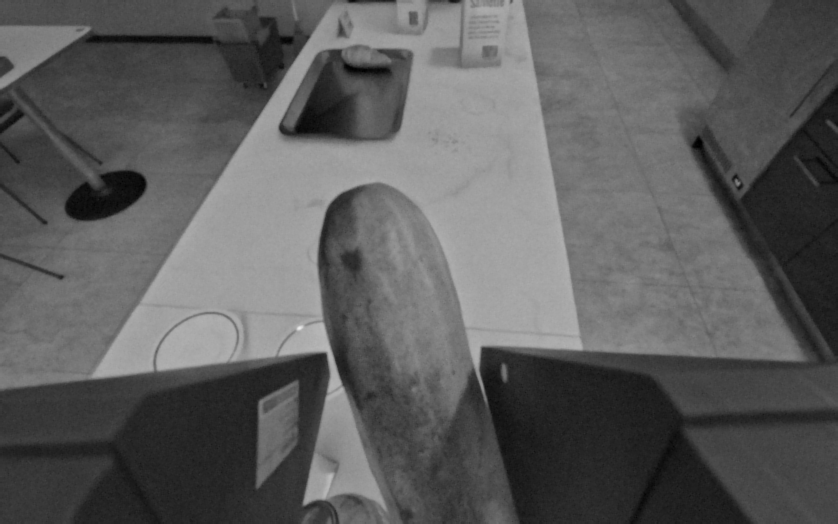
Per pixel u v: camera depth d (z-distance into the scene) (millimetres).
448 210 649
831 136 1353
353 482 403
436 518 99
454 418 106
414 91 898
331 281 115
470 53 933
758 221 1656
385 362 105
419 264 114
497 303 532
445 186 687
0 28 1708
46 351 1539
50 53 1523
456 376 110
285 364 80
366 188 123
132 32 3257
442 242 605
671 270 1678
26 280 1769
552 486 67
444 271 122
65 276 1775
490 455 109
